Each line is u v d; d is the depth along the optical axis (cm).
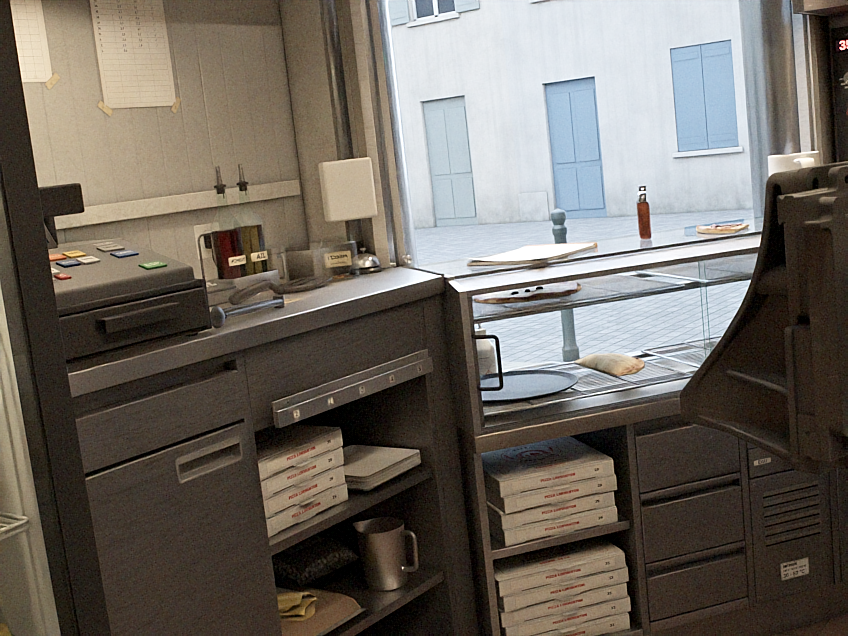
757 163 340.8
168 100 263.8
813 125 324.0
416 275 261.9
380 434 266.3
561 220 679.0
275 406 211.4
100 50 248.1
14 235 159.6
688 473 275.2
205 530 202.0
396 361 240.6
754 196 345.7
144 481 190.9
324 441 234.2
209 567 202.7
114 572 185.9
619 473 275.9
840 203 34.4
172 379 199.8
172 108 264.8
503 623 267.2
